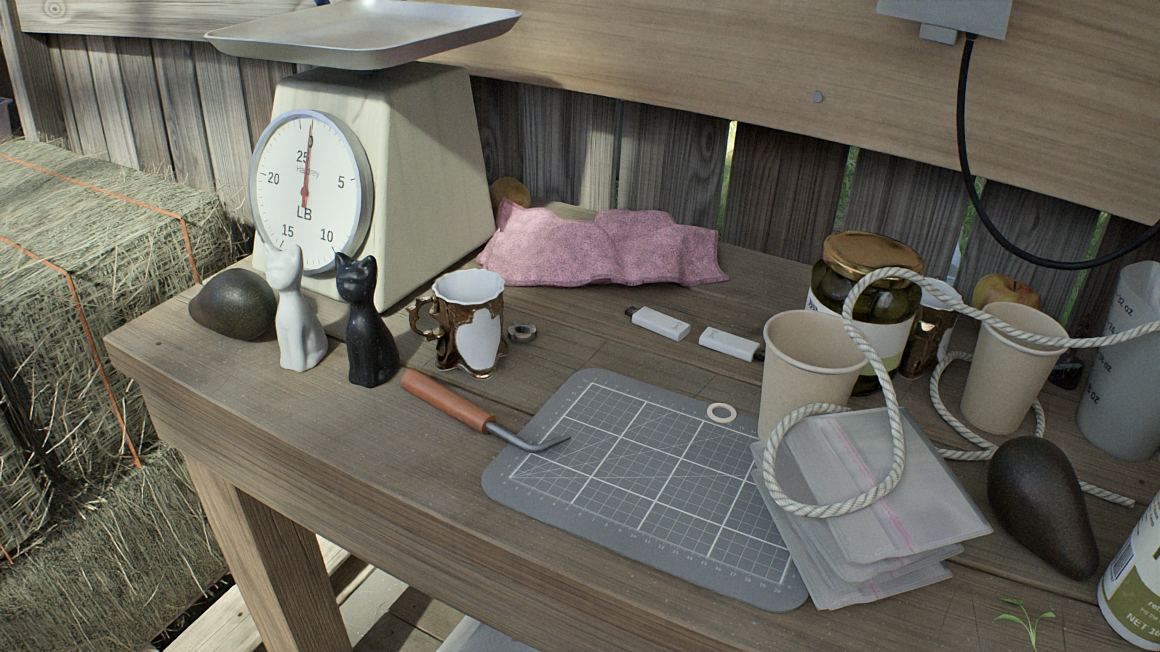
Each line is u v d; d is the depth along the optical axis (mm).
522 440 530
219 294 595
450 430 555
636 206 982
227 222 1135
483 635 953
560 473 515
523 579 469
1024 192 733
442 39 599
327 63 565
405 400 584
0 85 4157
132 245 942
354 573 1463
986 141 658
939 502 408
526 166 1034
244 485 641
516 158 1037
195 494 1176
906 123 689
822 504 417
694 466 526
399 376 611
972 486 516
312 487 571
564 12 805
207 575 1248
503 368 627
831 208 855
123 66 1390
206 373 599
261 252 724
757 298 749
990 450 534
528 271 747
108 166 1226
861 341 490
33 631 888
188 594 1209
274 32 688
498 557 470
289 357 605
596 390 600
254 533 752
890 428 465
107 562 1009
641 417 572
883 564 390
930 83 659
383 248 658
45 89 1544
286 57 581
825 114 725
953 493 415
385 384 600
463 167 741
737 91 758
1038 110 618
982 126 653
